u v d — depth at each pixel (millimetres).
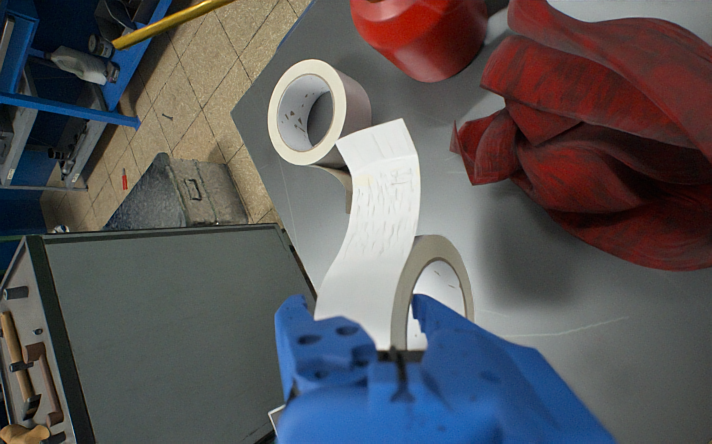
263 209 1729
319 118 354
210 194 1676
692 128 148
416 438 61
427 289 206
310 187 364
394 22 208
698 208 197
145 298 900
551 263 246
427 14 204
